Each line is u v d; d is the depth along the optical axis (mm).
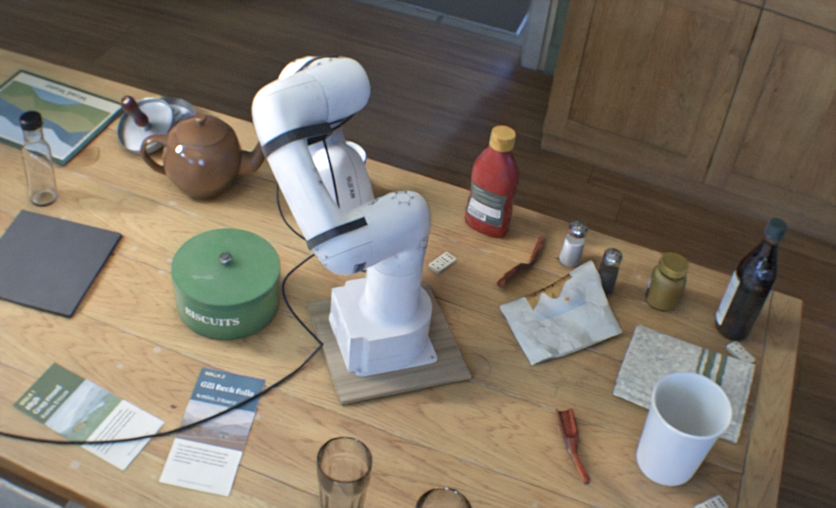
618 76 2929
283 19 3642
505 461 1413
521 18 3808
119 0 3651
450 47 3610
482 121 3297
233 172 1713
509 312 1598
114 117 1881
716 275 1739
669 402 1422
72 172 1764
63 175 1754
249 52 3461
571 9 2833
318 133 1308
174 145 1675
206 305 1463
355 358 1470
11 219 1659
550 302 1604
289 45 3516
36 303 1517
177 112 1907
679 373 1384
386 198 1345
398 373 1496
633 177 3163
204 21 3586
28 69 1983
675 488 1405
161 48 3434
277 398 1451
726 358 1576
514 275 1658
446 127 3253
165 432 1379
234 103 3237
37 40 3414
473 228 1752
